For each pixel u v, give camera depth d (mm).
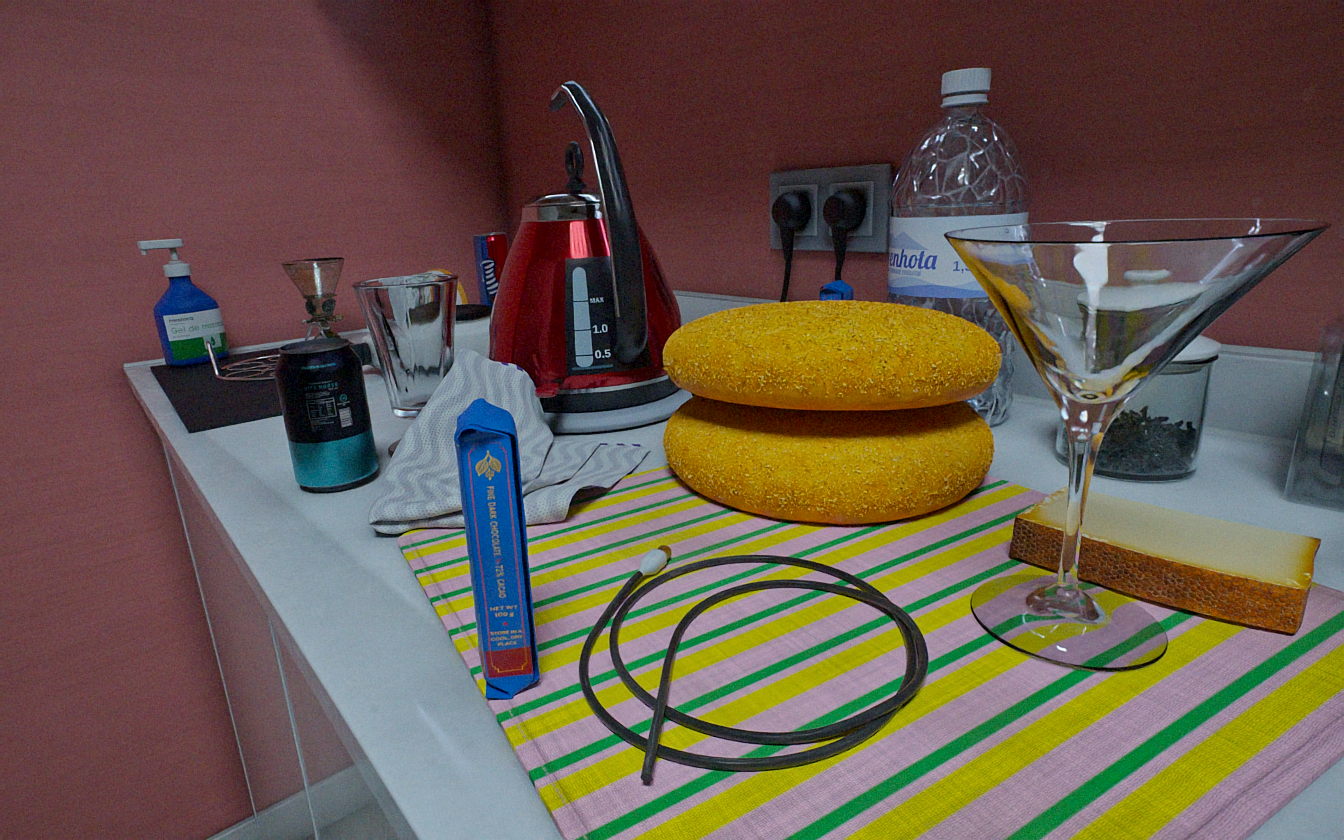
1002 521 422
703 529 433
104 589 1067
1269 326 533
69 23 933
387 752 273
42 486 1000
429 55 1209
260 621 607
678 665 309
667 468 532
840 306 461
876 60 721
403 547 430
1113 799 233
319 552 437
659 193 1011
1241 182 528
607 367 617
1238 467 491
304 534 463
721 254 944
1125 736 258
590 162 1118
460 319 892
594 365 615
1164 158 559
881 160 740
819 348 404
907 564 381
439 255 1284
